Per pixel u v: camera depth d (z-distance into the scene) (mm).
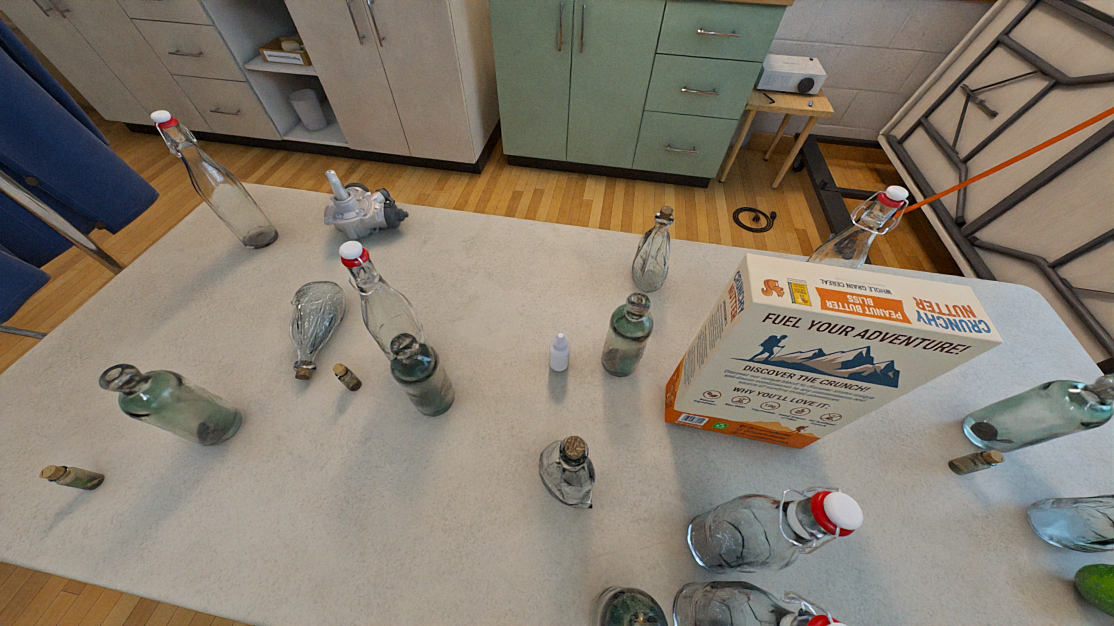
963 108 1698
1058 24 1427
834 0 1800
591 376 619
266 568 458
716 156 1933
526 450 546
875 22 1837
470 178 2184
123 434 551
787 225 1979
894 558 474
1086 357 656
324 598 442
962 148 1683
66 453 534
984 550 481
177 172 2176
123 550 467
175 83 2011
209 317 678
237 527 483
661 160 2003
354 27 1635
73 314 677
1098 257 1178
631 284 740
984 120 1616
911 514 504
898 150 1984
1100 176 1216
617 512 500
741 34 1517
